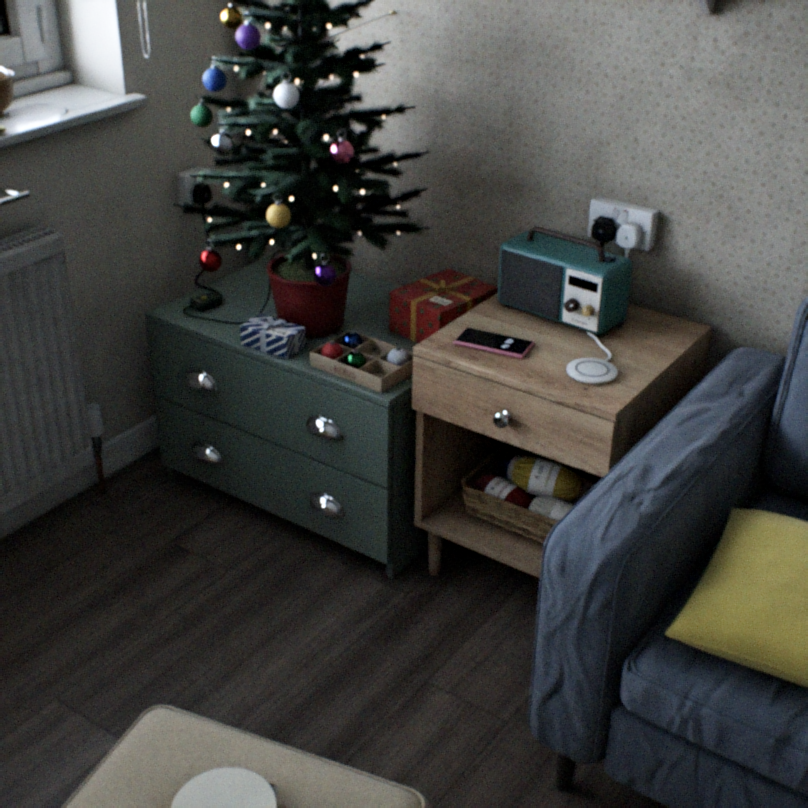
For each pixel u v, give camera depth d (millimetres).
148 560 2741
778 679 1814
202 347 2724
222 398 2757
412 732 2278
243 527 2859
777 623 1773
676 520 1941
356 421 2523
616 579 1809
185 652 2469
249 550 2779
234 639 2506
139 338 3011
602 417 2195
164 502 2948
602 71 2428
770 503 2229
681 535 1972
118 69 2713
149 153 2852
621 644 1887
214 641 2500
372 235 2530
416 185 2825
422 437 2511
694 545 2054
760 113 2273
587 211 2580
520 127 2594
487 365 2330
